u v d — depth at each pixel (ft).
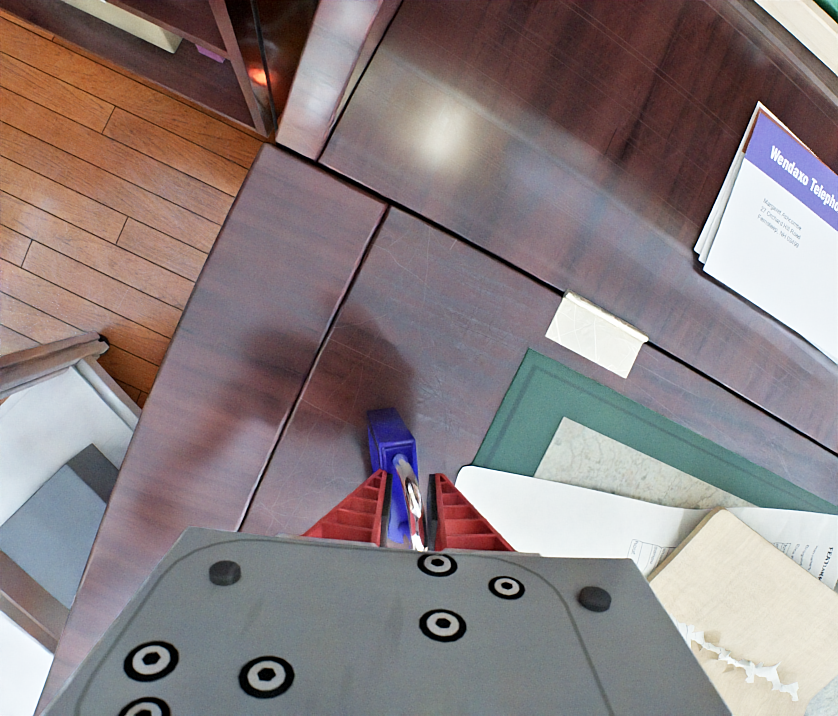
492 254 0.753
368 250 0.711
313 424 0.724
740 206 0.805
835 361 0.909
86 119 2.737
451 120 0.709
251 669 0.228
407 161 0.704
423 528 0.498
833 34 0.761
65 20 2.305
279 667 0.232
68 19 2.308
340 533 0.452
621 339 0.801
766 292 0.838
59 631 1.238
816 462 0.934
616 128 0.759
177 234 2.932
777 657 0.941
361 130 0.687
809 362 0.897
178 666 0.224
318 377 0.717
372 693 0.224
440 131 0.708
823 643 0.951
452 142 0.713
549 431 0.795
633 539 0.833
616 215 0.776
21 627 1.142
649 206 0.786
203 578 0.293
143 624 0.247
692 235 0.808
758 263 0.826
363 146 0.690
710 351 0.843
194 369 0.682
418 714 0.214
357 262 0.709
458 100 0.707
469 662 0.248
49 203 2.752
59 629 1.243
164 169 2.869
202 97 2.503
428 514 0.547
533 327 0.771
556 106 0.736
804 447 0.921
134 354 2.963
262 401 0.706
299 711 0.209
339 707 0.214
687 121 0.783
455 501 0.543
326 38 0.538
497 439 0.779
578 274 0.775
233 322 0.685
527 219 0.748
